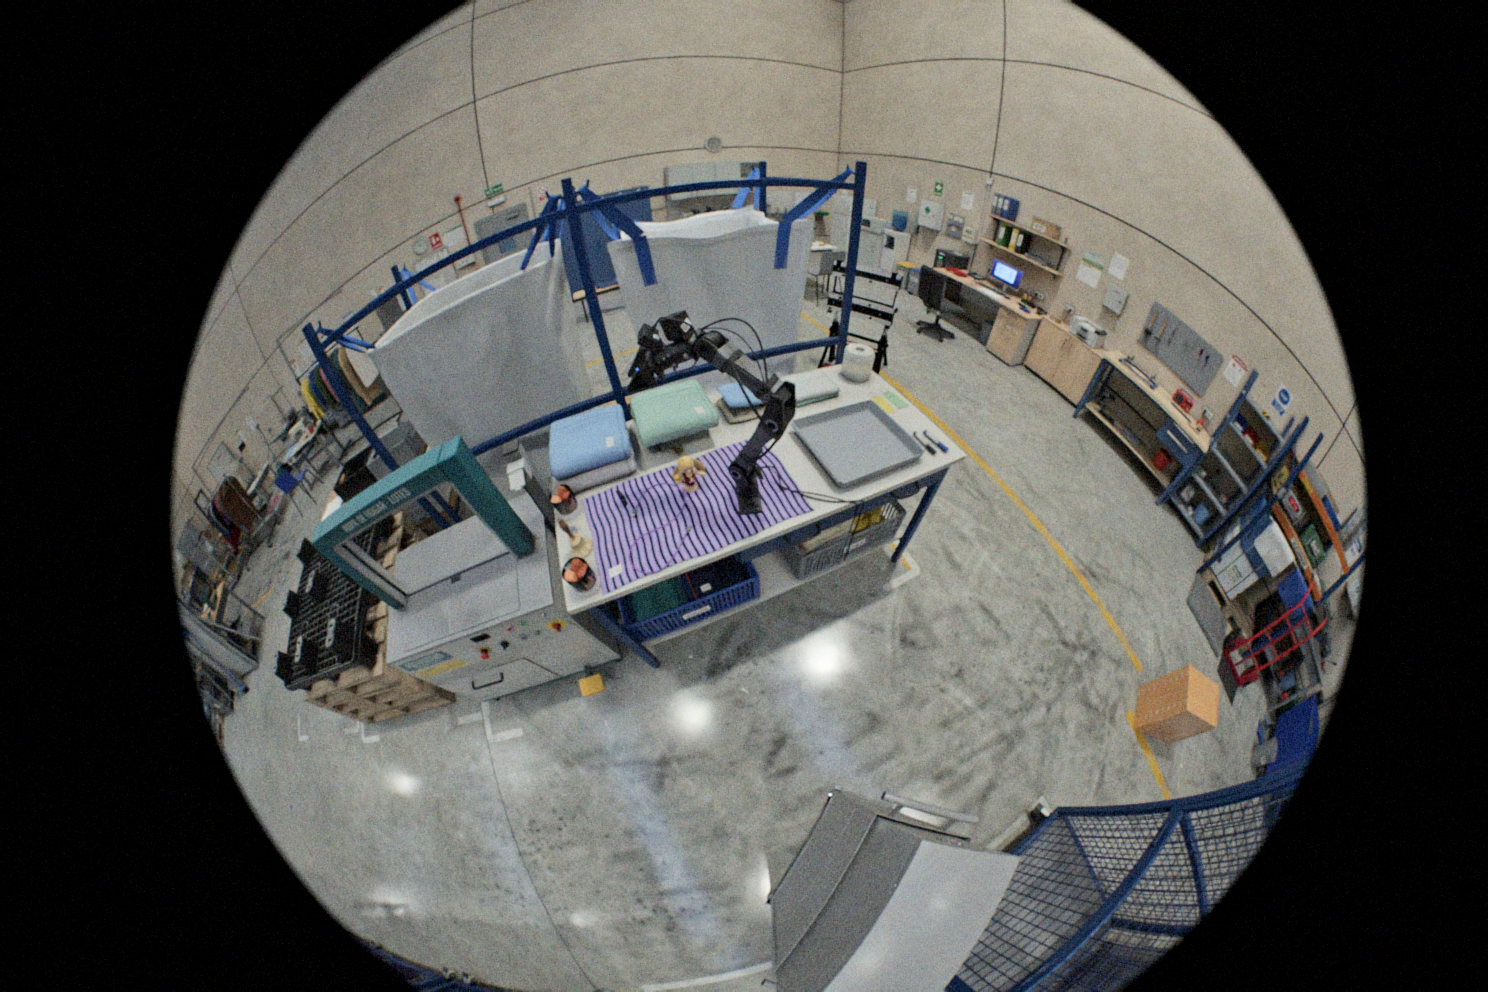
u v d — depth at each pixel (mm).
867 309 2689
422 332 916
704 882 1031
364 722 1116
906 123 3201
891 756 1414
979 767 1324
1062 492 2427
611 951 691
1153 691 1229
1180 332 1738
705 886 1018
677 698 1602
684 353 846
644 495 1206
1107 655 1580
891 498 1377
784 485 1231
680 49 2219
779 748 1463
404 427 1613
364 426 912
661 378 870
